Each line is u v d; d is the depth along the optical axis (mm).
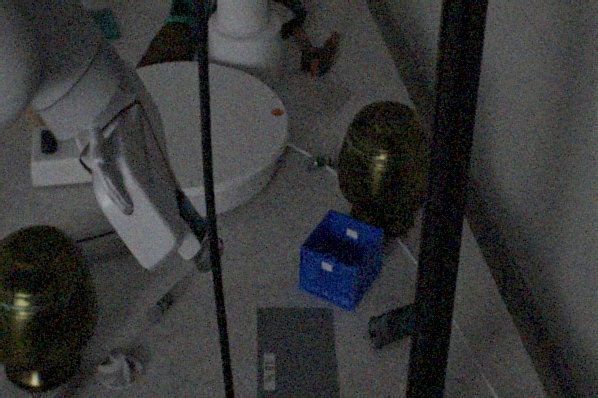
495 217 1560
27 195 1365
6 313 1036
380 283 1259
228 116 1425
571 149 1280
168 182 852
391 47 2419
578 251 1275
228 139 1380
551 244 1356
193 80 1496
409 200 1276
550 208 1354
